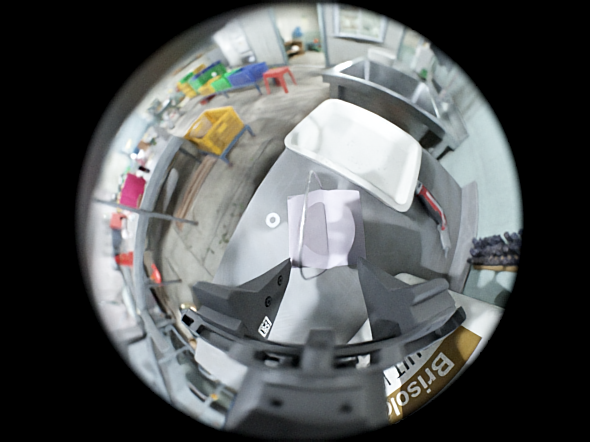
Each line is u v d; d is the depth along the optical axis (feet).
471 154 0.319
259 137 4.200
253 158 4.072
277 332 0.623
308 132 0.711
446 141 0.609
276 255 0.692
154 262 4.682
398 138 0.603
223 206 3.994
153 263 4.711
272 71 3.247
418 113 0.647
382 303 0.199
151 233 5.054
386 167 0.646
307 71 4.949
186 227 4.241
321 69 4.849
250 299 0.207
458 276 0.342
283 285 0.339
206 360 0.639
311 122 0.672
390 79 1.094
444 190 0.550
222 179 4.179
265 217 0.731
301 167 0.740
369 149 0.677
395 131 0.575
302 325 0.611
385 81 1.228
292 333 0.609
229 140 3.475
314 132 0.741
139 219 1.679
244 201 3.875
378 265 0.599
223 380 0.559
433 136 1.090
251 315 0.202
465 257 0.336
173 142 1.853
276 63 5.417
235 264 0.723
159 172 1.898
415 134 1.026
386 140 0.666
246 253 0.720
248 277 0.699
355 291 0.599
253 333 0.193
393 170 0.636
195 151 4.939
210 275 3.754
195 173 4.450
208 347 0.665
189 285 3.888
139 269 1.773
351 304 0.590
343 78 0.808
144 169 1.980
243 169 4.064
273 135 4.105
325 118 0.738
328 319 0.595
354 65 0.913
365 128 0.702
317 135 0.744
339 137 0.719
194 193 4.260
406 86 0.995
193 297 3.789
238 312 0.169
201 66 4.671
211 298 0.164
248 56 6.614
